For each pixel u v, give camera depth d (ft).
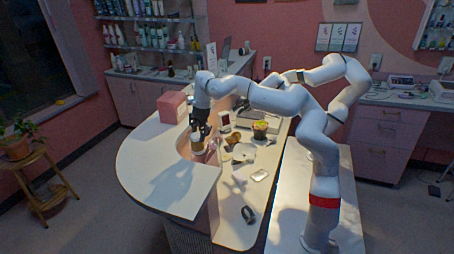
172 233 3.862
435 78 6.507
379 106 6.099
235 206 3.944
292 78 4.147
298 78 4.043
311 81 3.846
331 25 6.690
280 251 3.446
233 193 4.171
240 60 7.027
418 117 5.928
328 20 6.716
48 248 6.239
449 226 6.275
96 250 6.127
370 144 6.692
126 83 9.111
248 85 2.965
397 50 6.538
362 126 6.507
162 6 7.543
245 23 7.513
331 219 2.696
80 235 6.498
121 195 7.570
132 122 10.154
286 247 3.490
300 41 7.230
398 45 6.474
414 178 7.659
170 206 2.774
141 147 3.733
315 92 7.862
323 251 3.393
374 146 6.683
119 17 8.077
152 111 9.402
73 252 6.116
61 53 7.974
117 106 9.959
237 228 3.615
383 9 6.196
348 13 6.483
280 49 7.545
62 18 7.545
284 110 2.536
